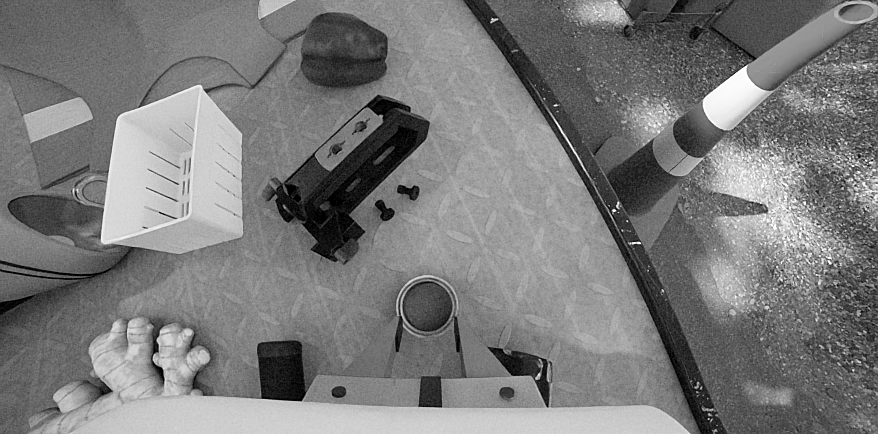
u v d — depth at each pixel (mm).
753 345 1136
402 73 345
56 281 244
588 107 1443
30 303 288
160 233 231
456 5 373
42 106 353
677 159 886
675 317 260
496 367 169
